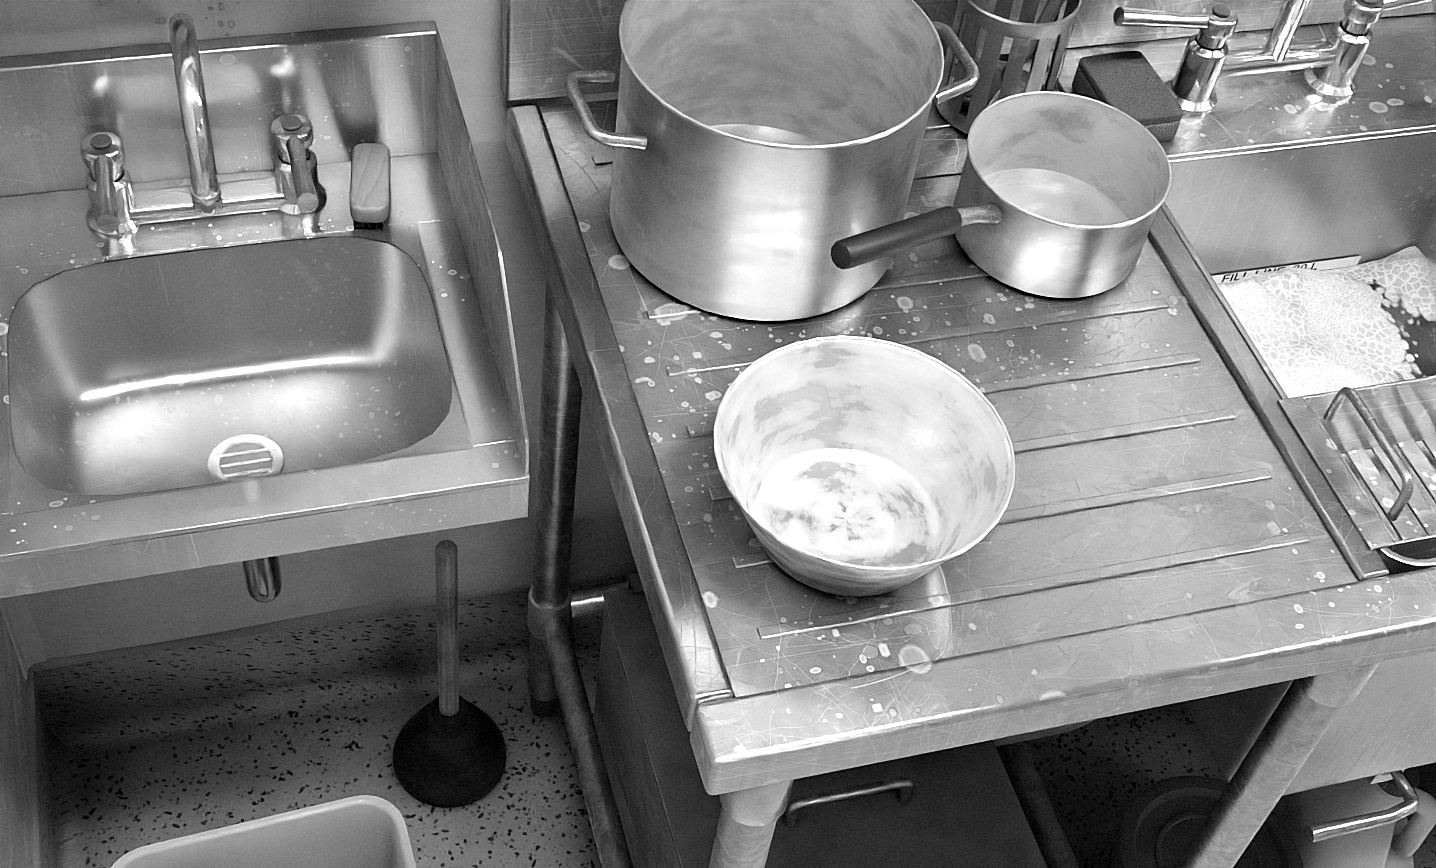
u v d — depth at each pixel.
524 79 1.549
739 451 1.278
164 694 2.130
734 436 1.269
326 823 1.759
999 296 1.478
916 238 1.366
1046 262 1.447
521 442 1.363
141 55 1.441
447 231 1.532
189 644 2.067
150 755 2.135
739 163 1.305
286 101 1.511
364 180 1.518
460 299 1.481
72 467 1.478
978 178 1.449
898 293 1.468
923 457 1.323
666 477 1.316
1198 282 1.505
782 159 1.297
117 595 1.974
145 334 1.531
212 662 2.108
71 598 1.956
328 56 1.488
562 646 2.020
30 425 1.420
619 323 1.414
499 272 1.348
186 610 2.027
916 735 1.203
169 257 1.486
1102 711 1.252
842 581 1.216
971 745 1.842
